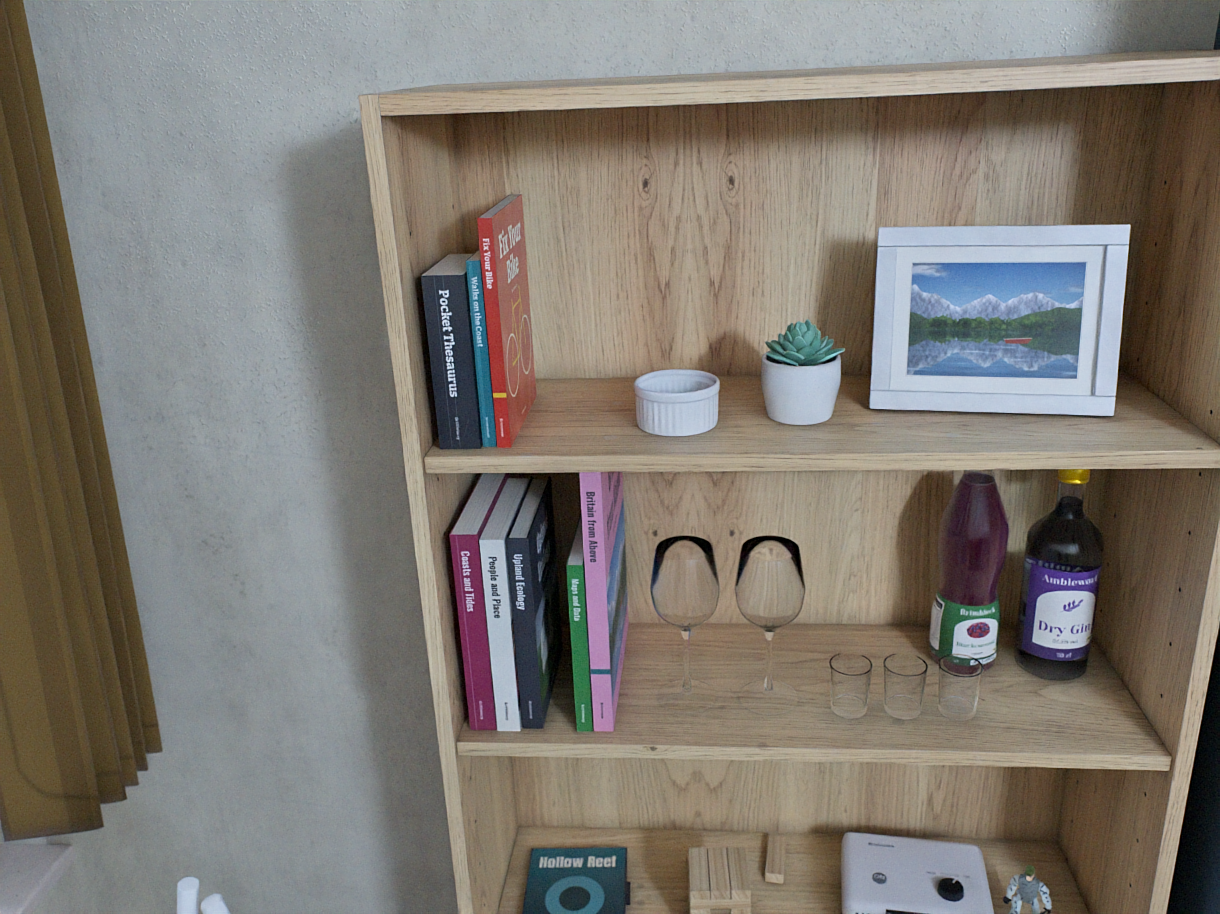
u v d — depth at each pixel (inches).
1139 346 46.28
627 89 35.35
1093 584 46.89
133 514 56.96
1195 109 41.03
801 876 56.15
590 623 44.45
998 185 45.68
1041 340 42.38
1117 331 41.46
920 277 43.07
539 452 41.17
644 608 54.83
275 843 64.66
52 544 49.92
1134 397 44.38
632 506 52.73
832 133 45.45
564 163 46.83
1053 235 41.49
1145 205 45.51
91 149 49.87
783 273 47.82
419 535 42.23
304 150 49.05
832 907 54.09
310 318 52.04
